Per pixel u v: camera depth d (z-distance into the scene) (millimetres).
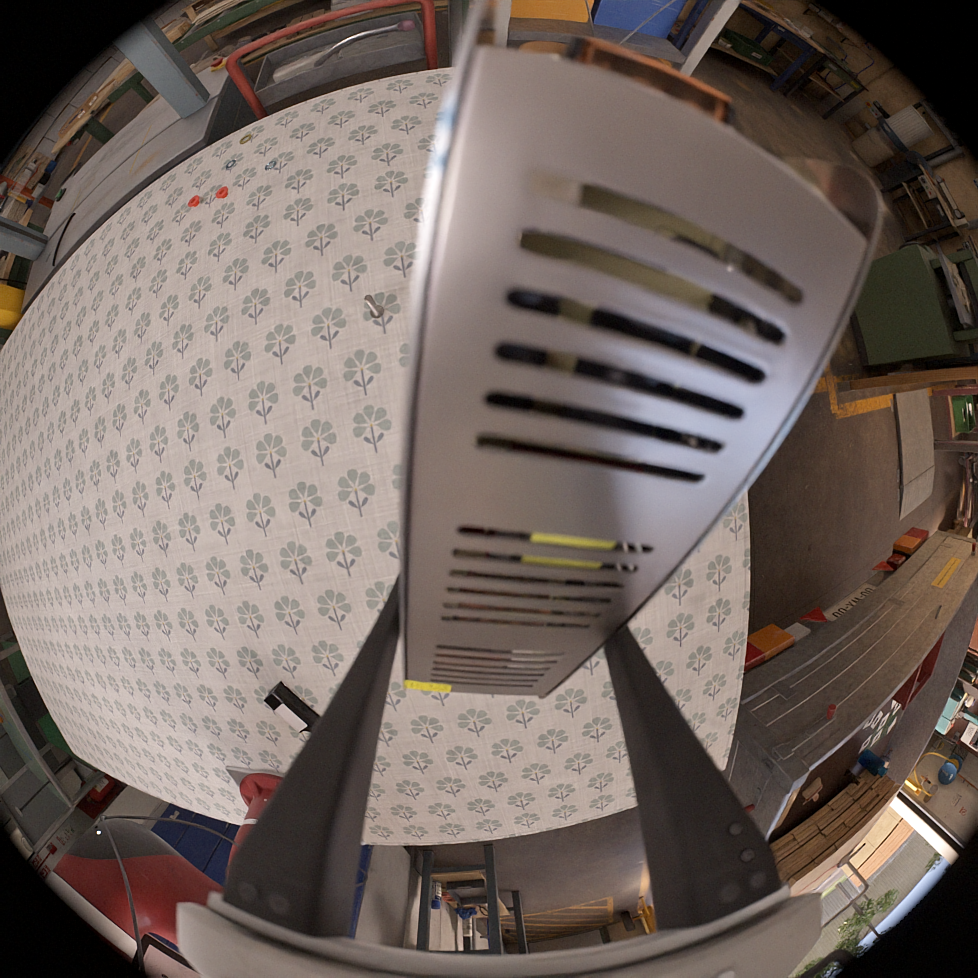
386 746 427
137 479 371
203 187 324
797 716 562
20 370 311
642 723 78
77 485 361
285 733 420
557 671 133
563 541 88
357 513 393
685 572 420
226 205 335
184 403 366
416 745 429
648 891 1714
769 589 1395
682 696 442
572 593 91
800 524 1372
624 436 57
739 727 630
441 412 54
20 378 313
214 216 335
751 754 572
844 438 1346
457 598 92
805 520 1372
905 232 1216
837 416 1331
